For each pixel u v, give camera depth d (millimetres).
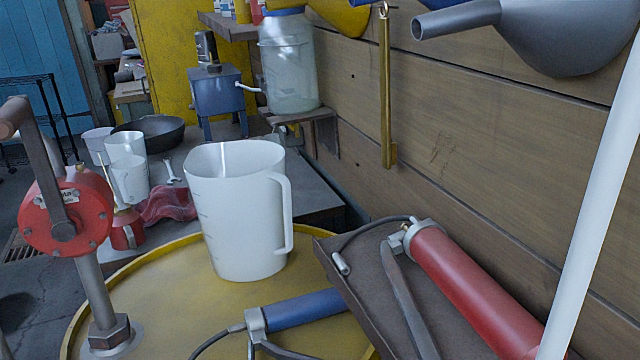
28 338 2194
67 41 4361
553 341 330
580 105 494
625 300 493
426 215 861
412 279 721
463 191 731
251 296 935
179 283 994
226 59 2101
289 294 931
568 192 534
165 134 1734
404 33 801
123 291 986
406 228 761
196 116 2148
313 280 965
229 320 877
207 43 1820
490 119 635
